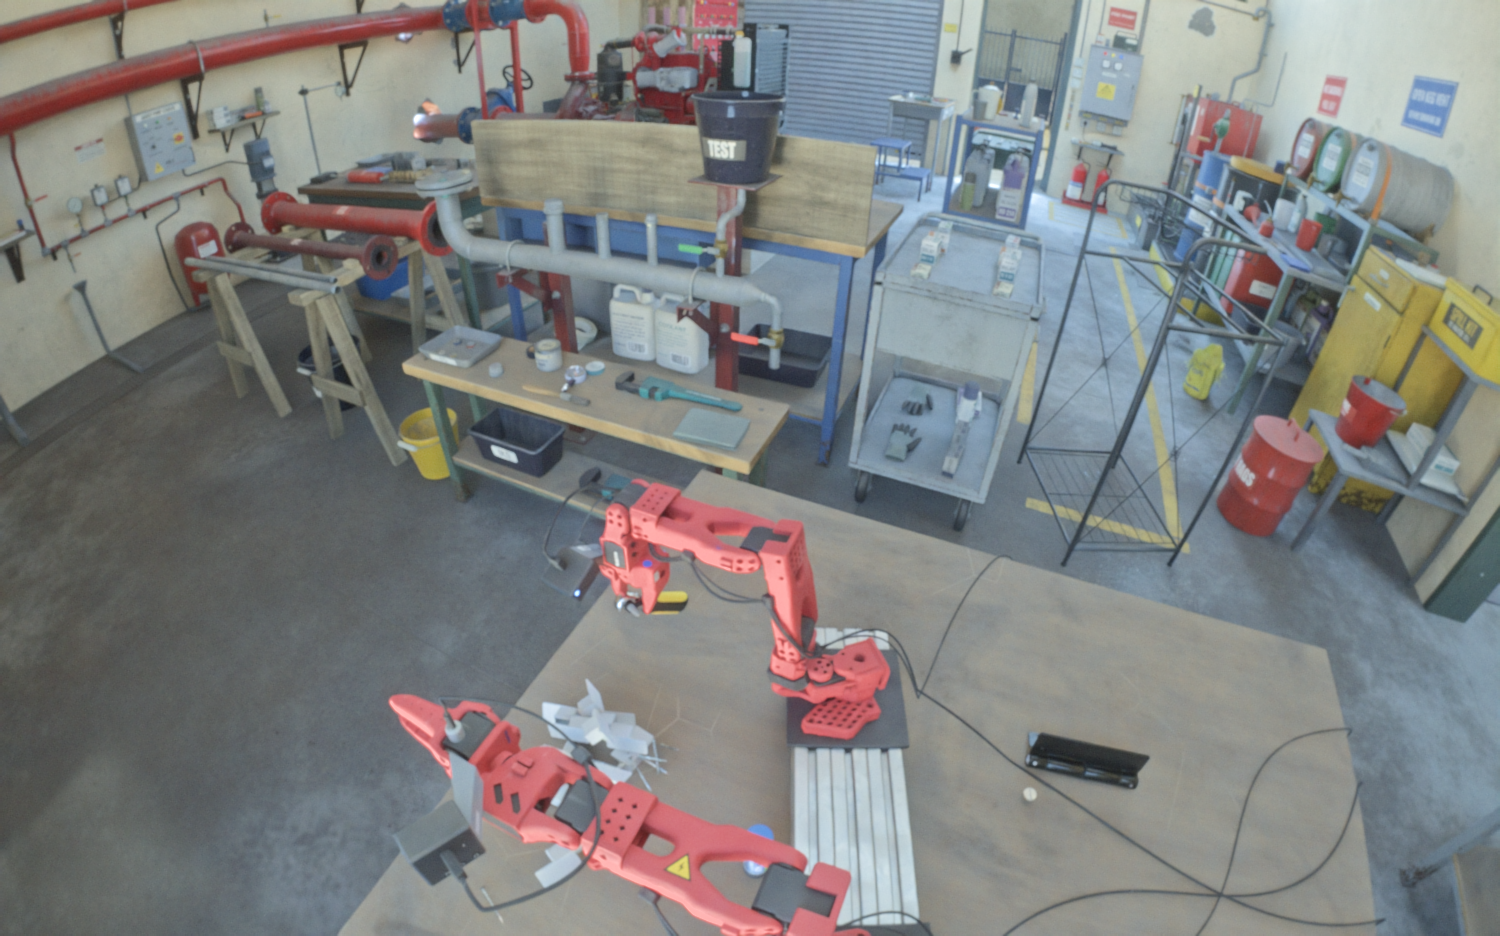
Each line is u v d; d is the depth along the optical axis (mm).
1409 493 1742
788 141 1761
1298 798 622
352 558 1935
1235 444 1706
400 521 2088
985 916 557
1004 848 616
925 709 762
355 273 2081
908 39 6097
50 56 2140
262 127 3595
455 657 1674
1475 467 1679
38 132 2258
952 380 2977
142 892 997
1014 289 1762
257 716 1440
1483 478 1623
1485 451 1633
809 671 668
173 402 2659
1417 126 2180
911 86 6387
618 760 696
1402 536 2078
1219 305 3323
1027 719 747
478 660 1672
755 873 584
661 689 777
